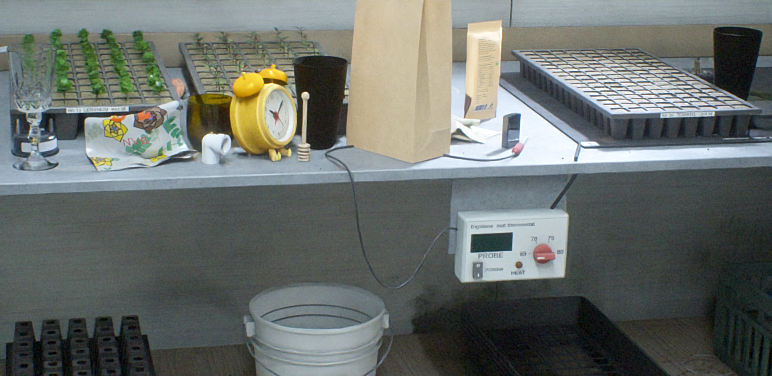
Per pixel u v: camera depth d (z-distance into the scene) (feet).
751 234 11.502
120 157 7.891
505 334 10.575
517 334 10.732
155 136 7.866
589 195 11.105
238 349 10.578
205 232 10.517
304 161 7.940
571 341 10.490
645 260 11.358
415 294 11.007
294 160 7.961
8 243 10.224
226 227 10.542
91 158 7.766
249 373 10.187
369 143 8.155
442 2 7.909
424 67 7.920
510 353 10.648
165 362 10.324
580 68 9.584
